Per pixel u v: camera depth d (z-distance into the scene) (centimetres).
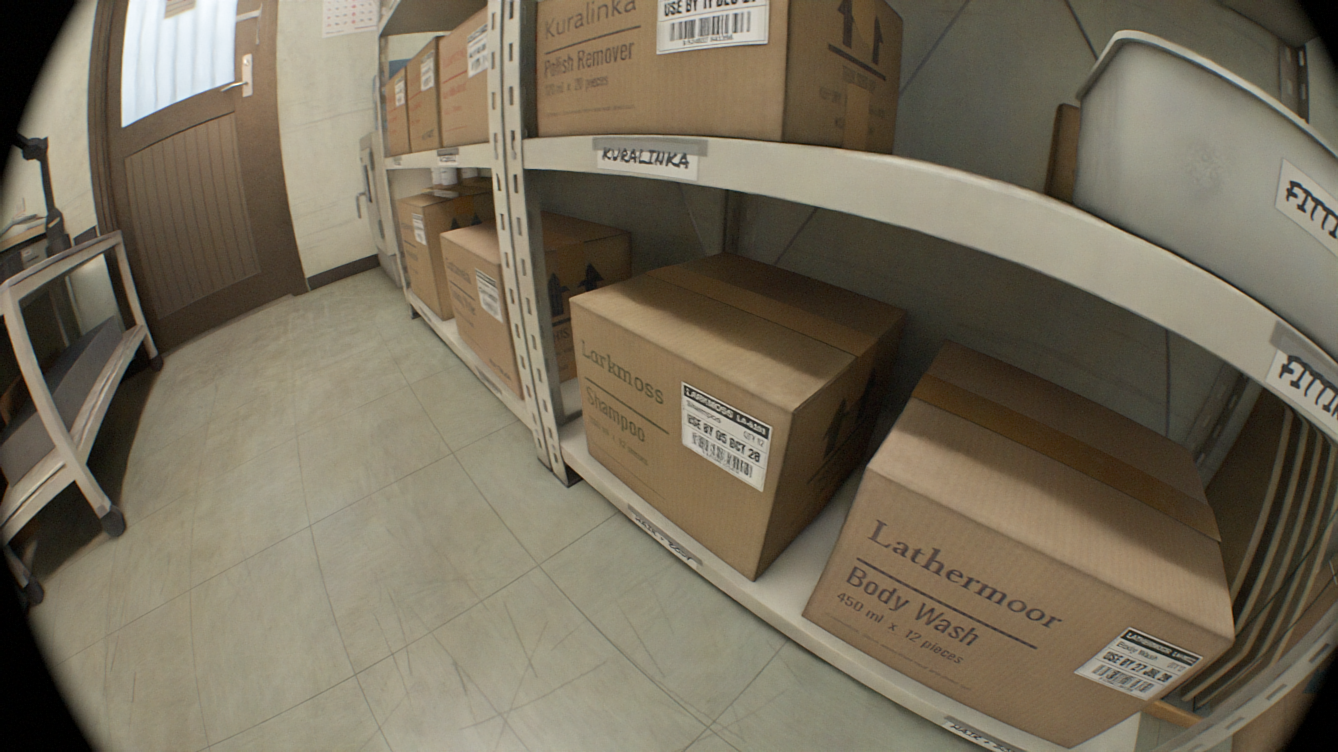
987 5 35.6
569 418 67.1
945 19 40.7
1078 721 18.2
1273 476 15.5
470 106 49.0
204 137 81.4
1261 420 20.5
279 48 88.1
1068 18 28.5
